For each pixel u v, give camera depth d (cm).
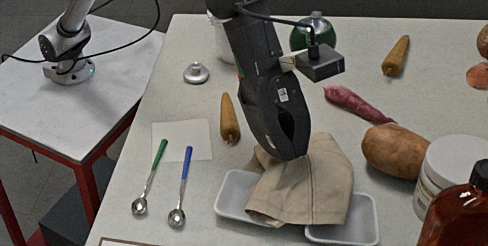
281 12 139.9
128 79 130.1
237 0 77.3
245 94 83.8
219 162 92.8
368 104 91.5
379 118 89.4
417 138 79.4
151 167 95.6
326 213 76.9
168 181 92.4
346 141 89.7
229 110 97.6
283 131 82.5
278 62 78.9
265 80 78.1
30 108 130.7
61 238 163.3
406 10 127.3
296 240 78.8
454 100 90.4
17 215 214.1
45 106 129.9
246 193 86.8
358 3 130.8
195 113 102.8
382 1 128.2
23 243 173.1
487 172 55.5
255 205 79.9
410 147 78.5
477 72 90.1
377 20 110.0
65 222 165.2
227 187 86.8
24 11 328.4
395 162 79.0
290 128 80.2
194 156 95.1
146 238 85.2
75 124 122.9
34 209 214.3
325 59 68.1
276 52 78.9
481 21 102.6
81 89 131.4
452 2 122.1
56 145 119.3
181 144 97.8
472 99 89.6
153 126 102.8
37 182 224.4
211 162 93.3
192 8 290.1
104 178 174.4
